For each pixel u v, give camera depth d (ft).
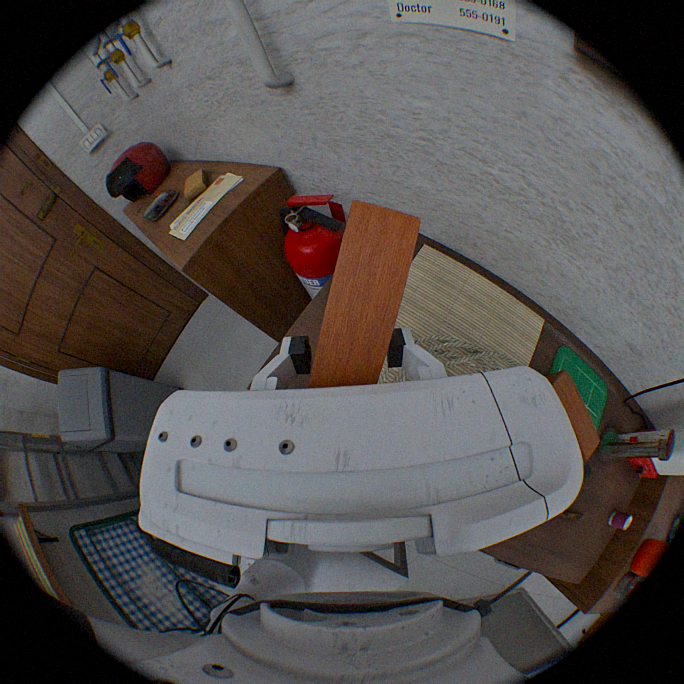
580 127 0.243
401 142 0.862
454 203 1.012
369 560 1.221
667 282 0.251
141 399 3.127
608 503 0.577
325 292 1.385
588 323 0.862
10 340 1.117
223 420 0.310
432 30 0.245
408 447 0.260
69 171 1.139
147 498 0.213
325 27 0.356
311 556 1.293
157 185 2.018
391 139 0.875
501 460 0.228
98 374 2.391
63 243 1.686
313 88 0.746
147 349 4.258
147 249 3.174
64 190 1.244
